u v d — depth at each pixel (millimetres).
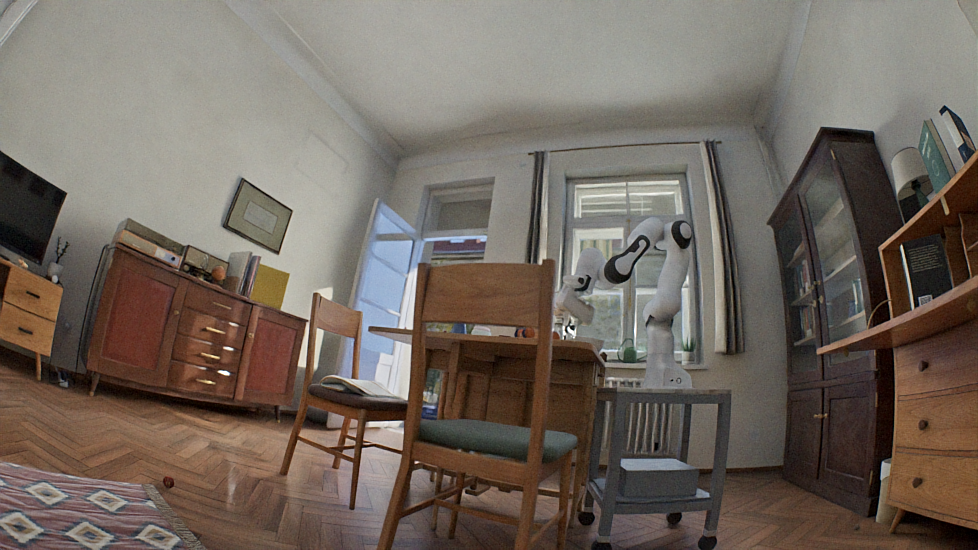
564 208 3518
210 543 565
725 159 2962
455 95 3333
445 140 4046
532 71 2931
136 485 622
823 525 804
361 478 1556
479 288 850
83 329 1254
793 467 1526
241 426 1866
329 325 1665
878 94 1058
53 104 930
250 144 2507
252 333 2150
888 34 803
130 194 1587
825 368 1389
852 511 813
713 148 2860
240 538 657
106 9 1071
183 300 1677
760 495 1415
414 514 1221
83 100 1137
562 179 3534
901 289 811
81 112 1144
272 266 2778
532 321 789
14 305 681
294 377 2469
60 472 401
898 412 675
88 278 1313
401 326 3627
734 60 2304
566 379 1496
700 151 3088
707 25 2088
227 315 1972
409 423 855
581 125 3496
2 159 596
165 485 716
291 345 2475
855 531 639
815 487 1211
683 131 3194
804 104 1982
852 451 973
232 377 1962
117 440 825
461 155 4125
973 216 476
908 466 529
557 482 2010
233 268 2218
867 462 827
